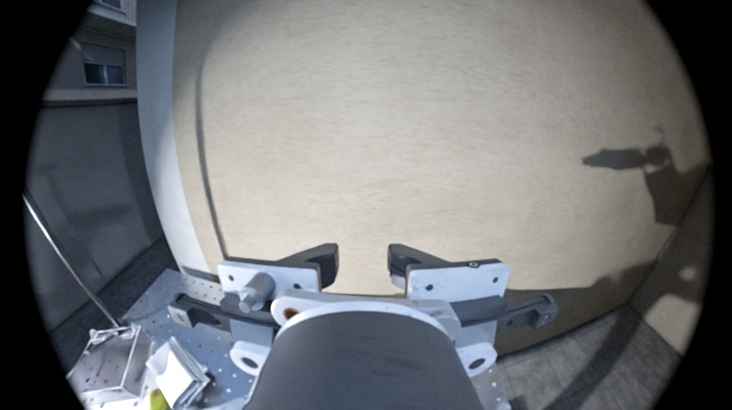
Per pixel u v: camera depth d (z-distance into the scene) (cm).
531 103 45.0
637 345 64.7
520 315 6.8
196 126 48.5
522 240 64.2
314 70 44.4
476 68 42.7
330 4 36.1
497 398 32.2
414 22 38.4
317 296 5.7
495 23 35.9
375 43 41.4
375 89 46.7
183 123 47.6
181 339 39.9
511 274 70.9
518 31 35.7
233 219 61.8
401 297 74.1
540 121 46.9
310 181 56.6
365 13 37.6
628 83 33.8
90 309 74.3
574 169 52.1
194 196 58.5
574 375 70.4
